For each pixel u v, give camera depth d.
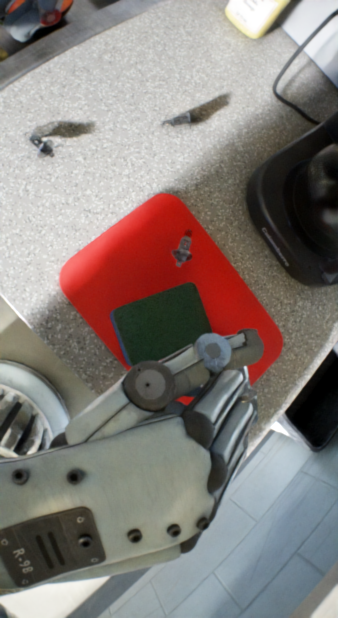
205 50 0.464
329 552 0.716
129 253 0.405
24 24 0.198
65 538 0.124
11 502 0.119
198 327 0.386
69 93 0.402
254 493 1.093
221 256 0.437
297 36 0.508
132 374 0.160
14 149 0.379
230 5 0.460
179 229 0.424
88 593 1.181
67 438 0.144
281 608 0.670
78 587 1.173
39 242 0.381
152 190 0.422
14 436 0.682
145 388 0.158
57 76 0.400
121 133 0.417
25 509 0.120
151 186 0.422
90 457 0.134
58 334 0.379
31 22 0.198
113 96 0.418
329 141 0.458
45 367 1.225
